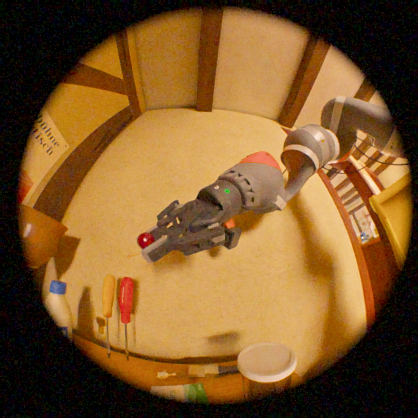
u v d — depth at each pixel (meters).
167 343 0.184
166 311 0.234
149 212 0.378
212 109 1.019
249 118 0.987
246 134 0.758
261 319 0.241
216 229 0.143
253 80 0.764
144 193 0.414
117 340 0.154
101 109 0.412
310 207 0.474
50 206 0.230
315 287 0.288
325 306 0.247
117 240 0.310
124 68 0.426
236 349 0.191
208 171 0.507
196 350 0.183
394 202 0.374
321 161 0.231
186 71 0.687
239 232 0.249
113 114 0.526
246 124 0.875
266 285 0.295
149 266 0.291
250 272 0.314
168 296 0.257
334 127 0.228
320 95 0.740
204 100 0.857
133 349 0.152
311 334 0.198
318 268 0.326
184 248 0.134
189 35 0.411
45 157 0.183
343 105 0.168
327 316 0.225
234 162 0.561
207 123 0.791
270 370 0.067
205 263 0.318
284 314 0.246
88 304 0.183
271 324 0.231
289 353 0.089
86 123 0.347
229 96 0.920
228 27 0.362
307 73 0.532
